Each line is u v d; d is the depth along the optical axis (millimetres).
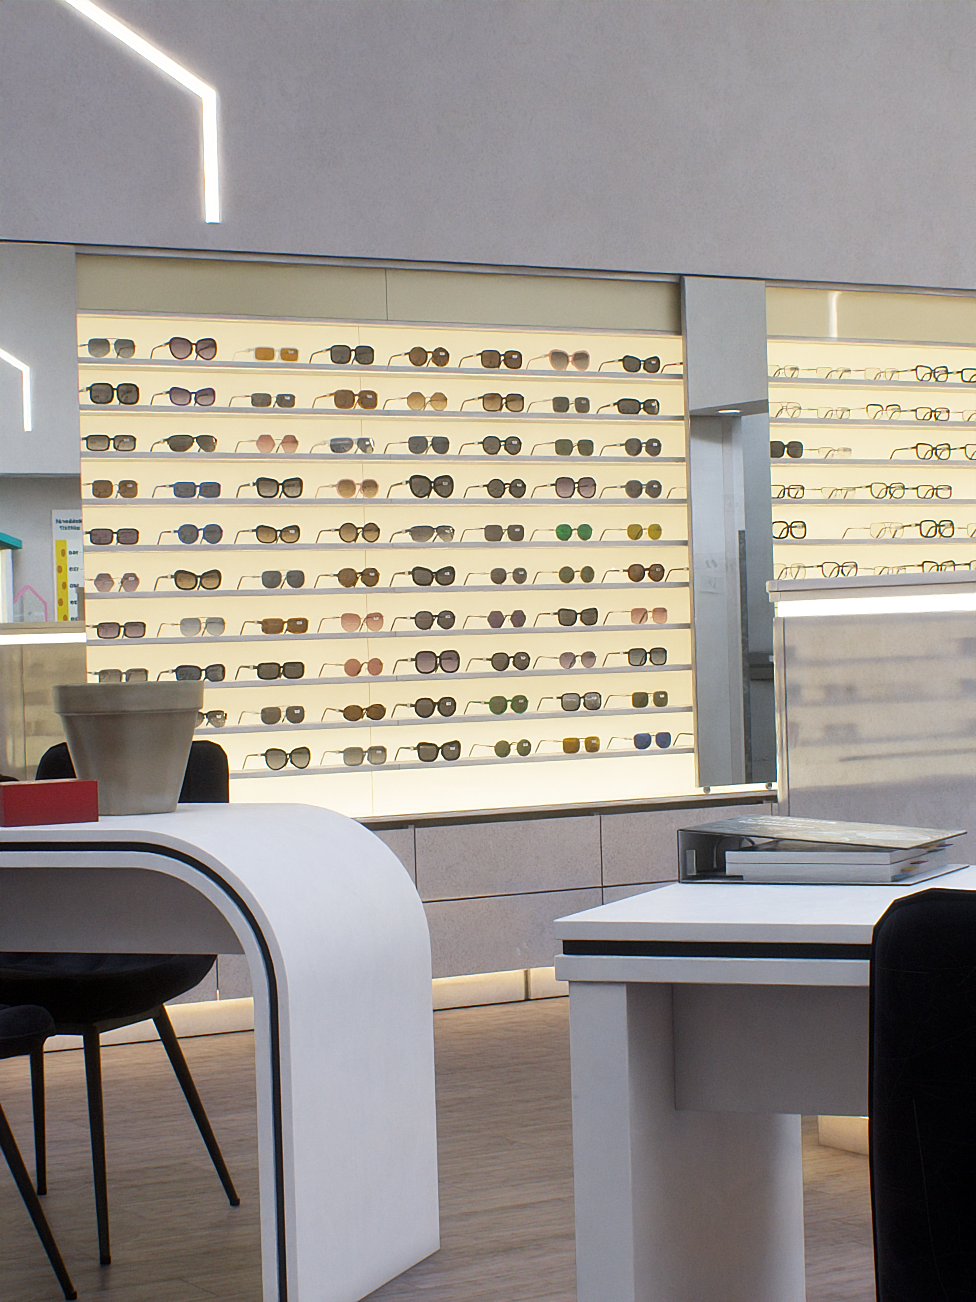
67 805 4274
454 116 7580
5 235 6905
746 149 8089
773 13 8146
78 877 4296
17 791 4233
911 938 1816
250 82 7260
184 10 7164
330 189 7379
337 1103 4192
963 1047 1809
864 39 8322
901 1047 1837
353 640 7633
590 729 8031
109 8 7055
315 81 7359
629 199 7875
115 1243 4711
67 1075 6591
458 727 7803
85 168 7017
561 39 7762
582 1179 2619
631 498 7922
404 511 7720
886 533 8604
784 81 8164
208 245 7193
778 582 5376
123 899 4271
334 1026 4189
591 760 8032
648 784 8134
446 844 7508
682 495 8207
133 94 7088
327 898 4263
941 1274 1864
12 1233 4814
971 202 8531
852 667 5205
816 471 8466
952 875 2957
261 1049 4045
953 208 8494
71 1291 4307
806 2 8210
